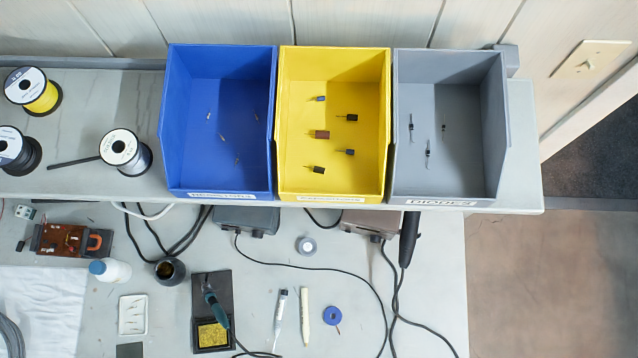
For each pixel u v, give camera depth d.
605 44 0.715
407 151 0.708
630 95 0.851
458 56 0.655
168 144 0.650
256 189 0.698
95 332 1.061
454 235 1.097
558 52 0.750
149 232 1.117
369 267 1.083
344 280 1.077
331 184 0.697
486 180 0.684
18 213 1.087
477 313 1.817
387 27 0.703
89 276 1.093
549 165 1.962
